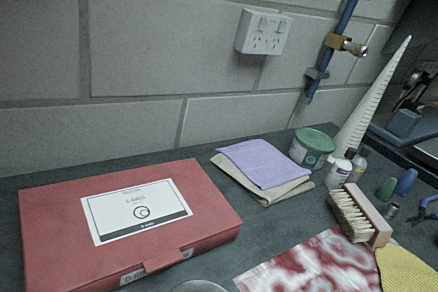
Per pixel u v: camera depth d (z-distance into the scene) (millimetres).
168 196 451
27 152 506
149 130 622
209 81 634
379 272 482
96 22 447
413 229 597
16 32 404
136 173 478
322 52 797
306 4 664
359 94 1055
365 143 950
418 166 839
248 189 568
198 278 396
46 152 525
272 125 869
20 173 522
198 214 436
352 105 1075
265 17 576
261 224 505
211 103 675
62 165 557
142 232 388
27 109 466
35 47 425
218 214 446
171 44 535
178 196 456
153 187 460
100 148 581
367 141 944
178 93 606
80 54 462
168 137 664
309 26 710
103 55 480
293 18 666
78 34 445
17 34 406
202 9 530
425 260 533
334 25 760
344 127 714
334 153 734
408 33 898
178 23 520
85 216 388
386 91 1166
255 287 405
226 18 568
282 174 609
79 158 569
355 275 465
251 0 579
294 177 604
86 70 481
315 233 520
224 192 549
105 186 439
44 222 368
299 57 756
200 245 410
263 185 556
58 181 478
